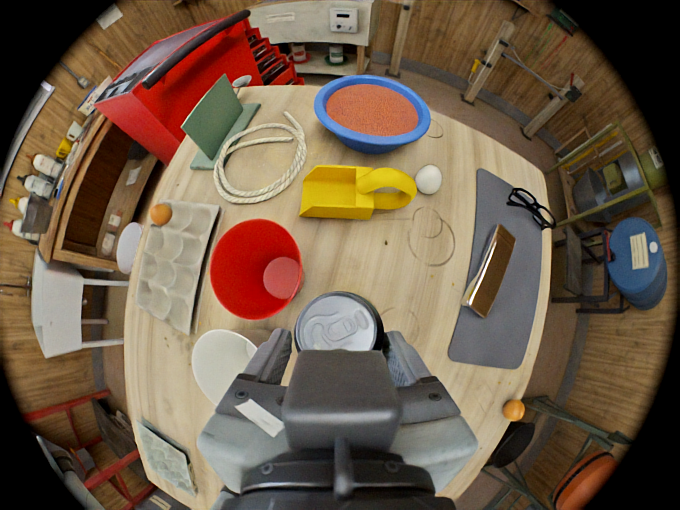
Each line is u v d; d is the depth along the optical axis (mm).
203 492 252
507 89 1010
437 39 872
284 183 319
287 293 306
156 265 315
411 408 55
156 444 254
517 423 872
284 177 320
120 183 1065
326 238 316
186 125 223
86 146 429
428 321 298
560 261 1113
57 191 378
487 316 270
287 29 737
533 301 289
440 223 315
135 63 307
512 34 389
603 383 480
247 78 305
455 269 306
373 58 1328
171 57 227
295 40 842
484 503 817
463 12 483
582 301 739
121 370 1100
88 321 900
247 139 343
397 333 128
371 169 270
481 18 455
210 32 247
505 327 287
